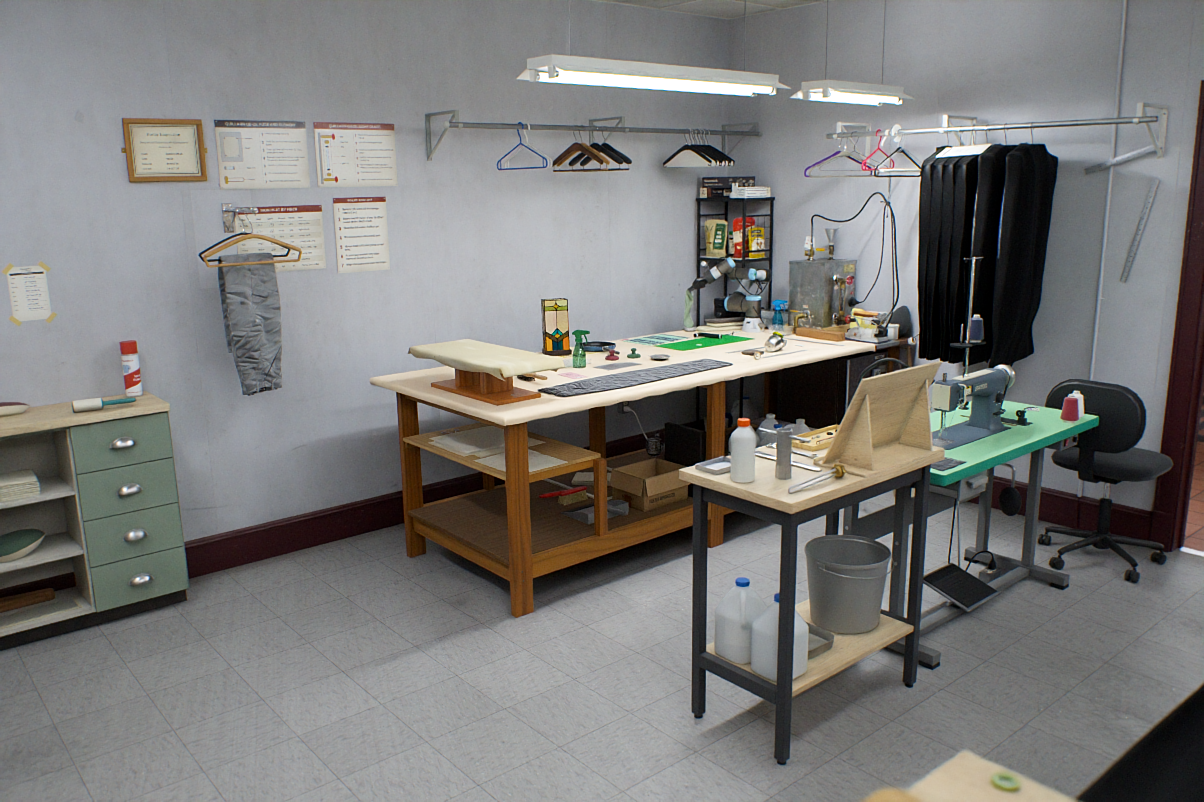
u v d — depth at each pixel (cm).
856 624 321.6
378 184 469.9
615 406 595.3
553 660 358.8
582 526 430.4
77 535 386.5
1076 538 468.7
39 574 398.5
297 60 434.9
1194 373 429.5
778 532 485.6
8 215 371.8
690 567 443.5
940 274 456.6
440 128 487.1
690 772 288.4
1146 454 427.1
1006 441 362.4
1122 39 428.5
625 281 584.0
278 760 297.7
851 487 283.9
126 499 386.4
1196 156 413.1
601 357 486.3
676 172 596.6
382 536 490.1
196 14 404.0
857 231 555.6
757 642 295.4
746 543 471.7
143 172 400.6
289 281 449.5
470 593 419.4
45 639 380.8
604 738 307.2
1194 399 434.9
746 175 612.8
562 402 387.4
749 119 603.8
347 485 486.0
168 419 394.0
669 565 446.3
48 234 381.9
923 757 293.1
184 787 284.3
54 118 376.5
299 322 455.9
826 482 284.8
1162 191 427.5
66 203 384.2
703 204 616.1
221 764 295.8
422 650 368.2
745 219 580.1
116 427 379.5
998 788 133.1
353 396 480.2
